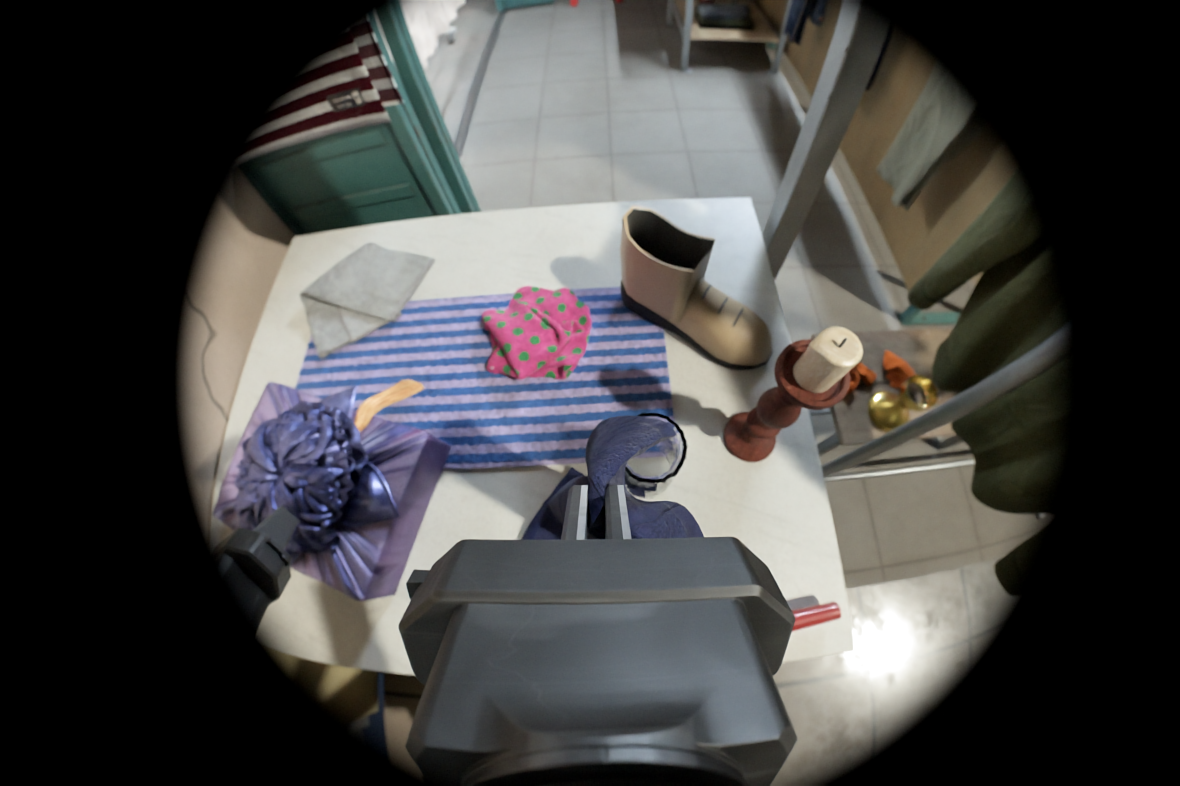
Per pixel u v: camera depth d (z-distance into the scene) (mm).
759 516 529
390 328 660
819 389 354
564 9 2801
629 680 82
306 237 768
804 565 502
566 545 121
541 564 113
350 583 428
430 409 597
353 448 471
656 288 565
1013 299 478
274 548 240
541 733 65
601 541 124
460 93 2281
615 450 200
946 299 1578
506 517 535
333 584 428
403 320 666
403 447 493
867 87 1412
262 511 407
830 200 1818
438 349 640
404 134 712
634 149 1982
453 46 2593
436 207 889
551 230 747
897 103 1342
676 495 543
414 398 605
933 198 1255
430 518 535
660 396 599
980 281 594
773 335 644
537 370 610
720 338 581
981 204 1045
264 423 460
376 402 516
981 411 563
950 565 1152
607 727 69
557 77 2313
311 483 425
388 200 856
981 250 525
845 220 1763
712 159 1942
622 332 647
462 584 103
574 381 612
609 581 108
